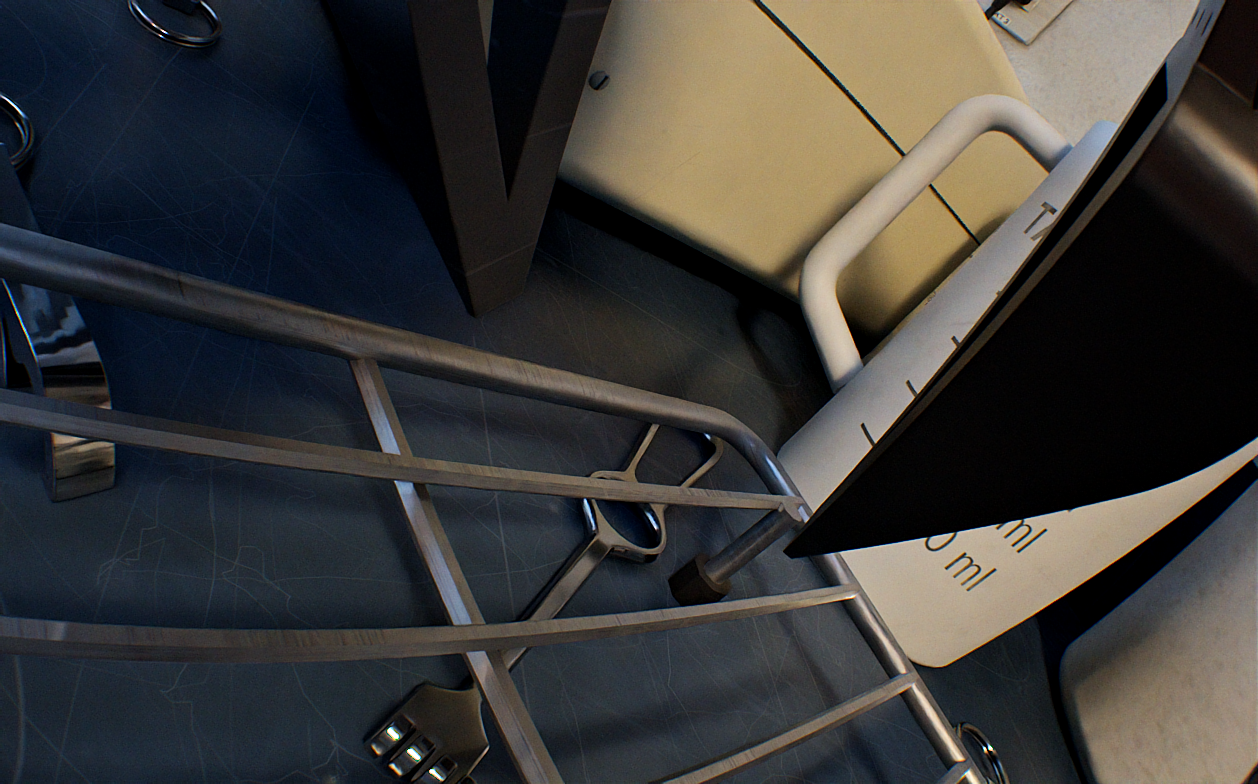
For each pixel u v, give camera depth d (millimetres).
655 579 169
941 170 266
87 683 70
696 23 233
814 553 98
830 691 184
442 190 100
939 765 194
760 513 230
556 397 134
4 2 132
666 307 299
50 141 121
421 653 75
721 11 234
